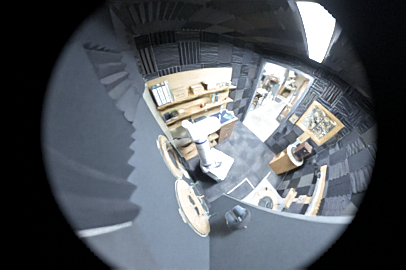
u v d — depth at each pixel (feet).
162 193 0.805
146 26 0.857
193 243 0.495
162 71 2.504
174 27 1.398
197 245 0.505
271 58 3.434
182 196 1.204
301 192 2.137
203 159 2.725
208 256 0.413
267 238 0.373
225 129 5.838
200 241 0.621
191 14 0.822
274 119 9.930
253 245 0.379
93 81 0.220
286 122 4.642
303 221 0.259
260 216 0.831
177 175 1.800
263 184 2.989
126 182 0.353
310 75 2.035
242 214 1.040
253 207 1.231
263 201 2.362
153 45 1.598
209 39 2.328
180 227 0.592
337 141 1.588
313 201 1.135
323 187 1.203
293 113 3.883
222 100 4.936
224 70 3.912
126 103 0.698
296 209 1.593
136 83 1.115
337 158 1.210
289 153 3.946
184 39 1.927
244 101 7.101
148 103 2.068
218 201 3.515
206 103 4.569
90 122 0.207
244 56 3.571
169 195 0.933
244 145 7.284
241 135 8.053
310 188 1.780
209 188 5.001
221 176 3.617
